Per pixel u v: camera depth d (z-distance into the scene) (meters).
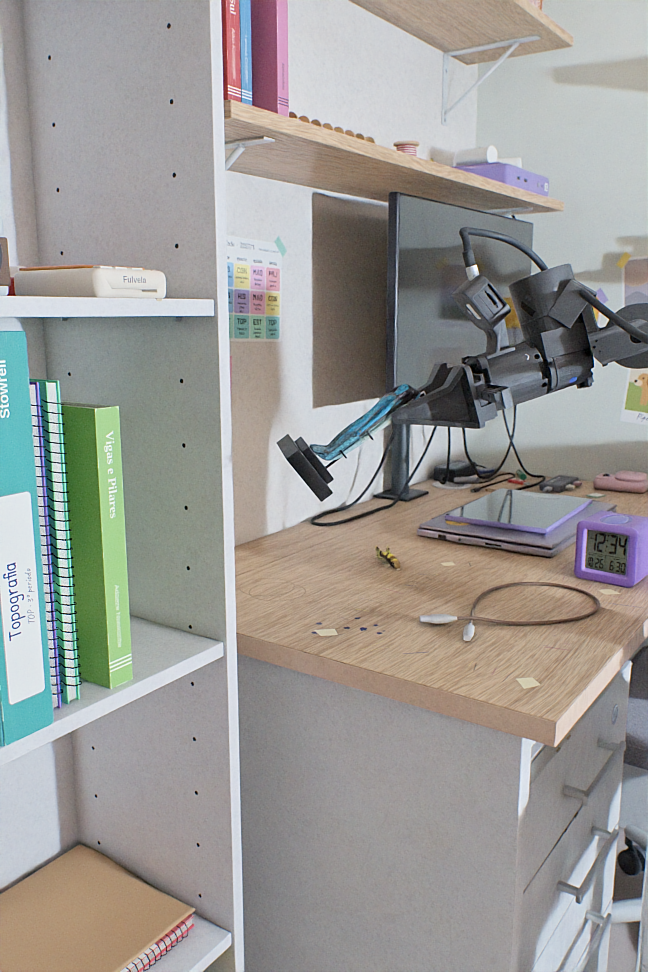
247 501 1.294
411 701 0.811
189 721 0.903
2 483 0.618
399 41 1.497
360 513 1.478
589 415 1.746
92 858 1.011
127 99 0.802
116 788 0.998
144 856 0.989
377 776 0.890
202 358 0.804
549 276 0.796
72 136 0.854
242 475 1.277
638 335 0.707
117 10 0.791
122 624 0.748
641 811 1.760
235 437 1.253
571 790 0.941
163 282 0.776
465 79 1.718
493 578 1.117
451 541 1.297
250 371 1.264
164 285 0.778
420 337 1.326
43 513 0.675
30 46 0.866
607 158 1.641
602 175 1.651
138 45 0.783
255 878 1.025
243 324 1.237
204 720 0.889
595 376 1.725
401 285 1.259
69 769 1.036
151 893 0.961
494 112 1.752
